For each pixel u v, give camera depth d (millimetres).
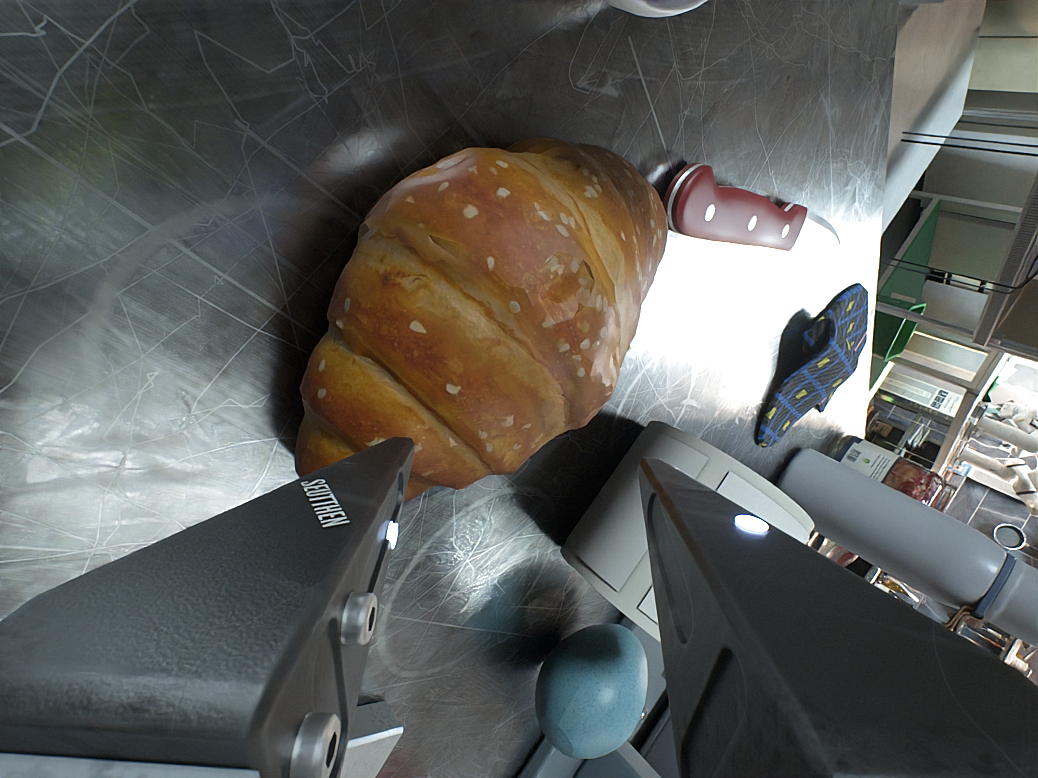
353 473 81
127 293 102
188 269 108
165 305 107
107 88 89
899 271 3260
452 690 257
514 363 113
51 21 81
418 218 108
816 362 391
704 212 211
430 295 108
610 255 122
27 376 97
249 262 115
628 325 137
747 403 376
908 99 2148
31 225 89
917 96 2203
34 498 106
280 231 116
